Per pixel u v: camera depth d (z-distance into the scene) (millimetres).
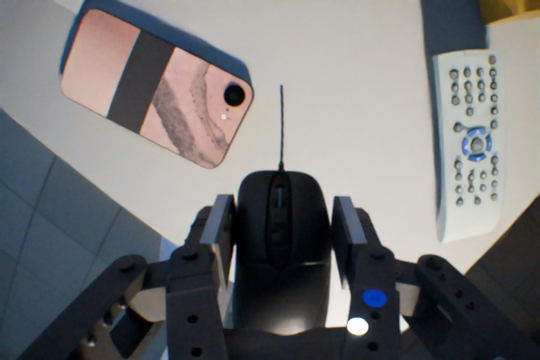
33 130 192
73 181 871
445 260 100
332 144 238
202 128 210
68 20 169
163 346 1166
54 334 56
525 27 221
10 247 903
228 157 229
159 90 195
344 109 229
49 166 836
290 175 138
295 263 118
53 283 988
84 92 184
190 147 214
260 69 209
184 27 189
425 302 99
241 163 232
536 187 280
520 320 1418
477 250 295
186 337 59
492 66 206
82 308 64
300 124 229
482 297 87
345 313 299
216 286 98
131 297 75
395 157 249
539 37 226
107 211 930
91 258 979
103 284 72
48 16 164
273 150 233
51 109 190
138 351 79
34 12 160
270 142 230
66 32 172
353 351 62
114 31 173
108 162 214
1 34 159
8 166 803
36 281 972
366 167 248
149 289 80
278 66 211
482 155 230
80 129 200
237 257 123
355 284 81
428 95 234
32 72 176
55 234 922
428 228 277
